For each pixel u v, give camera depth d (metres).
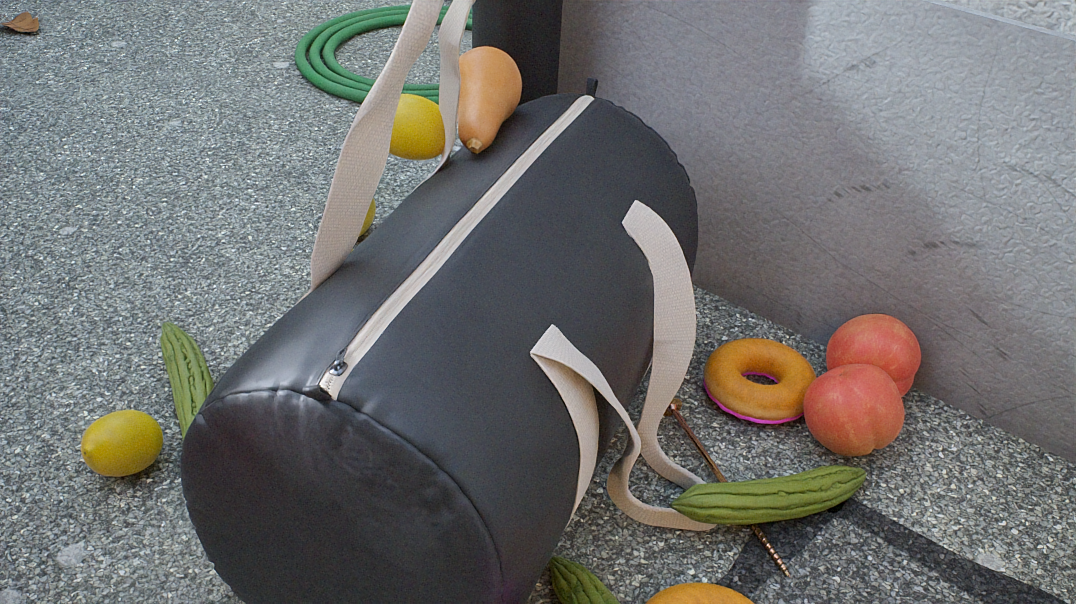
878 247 0.960
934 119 0.873
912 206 0.920
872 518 0.856
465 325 0.663
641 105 1.071
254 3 1.774
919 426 0.955
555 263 0.745
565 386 0.696
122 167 1.290
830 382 0.886
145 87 1.482
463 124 0.852
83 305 1.054
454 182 0.814
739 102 0.992
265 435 0.626
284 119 1.417
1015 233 0.869
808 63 0.927
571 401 0.698
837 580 0.803
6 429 0.903
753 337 1.056
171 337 0.955
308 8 1.765
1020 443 0.941
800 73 0.937
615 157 0.869
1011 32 0.803
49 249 1.134
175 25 1.678
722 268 1.093
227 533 0.696
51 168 1.280
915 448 0.930
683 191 0.921
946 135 0.872
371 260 0.727
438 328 0.651
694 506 0.800
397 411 0.604
